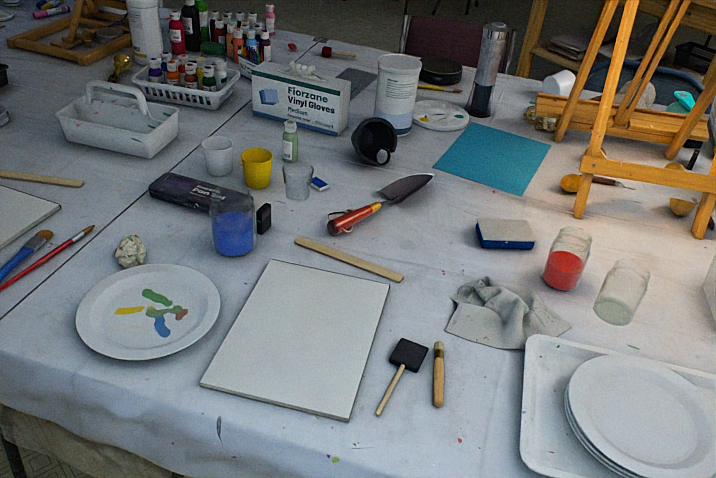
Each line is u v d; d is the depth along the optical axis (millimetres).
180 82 1618
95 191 1275
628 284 1191
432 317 1068
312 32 4240
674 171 1289
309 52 1999
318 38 2109
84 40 1851
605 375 958
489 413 917
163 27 2059
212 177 1357
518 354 1017
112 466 1568
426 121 1659
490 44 1606
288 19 4409
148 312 1011
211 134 1548
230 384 902
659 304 1152
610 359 974
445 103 1752
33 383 927
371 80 1865
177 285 1067
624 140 1694
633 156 1623
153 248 1147
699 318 1131
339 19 4511
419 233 1261
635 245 1298
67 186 1281
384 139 1476
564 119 1581
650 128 1598
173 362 939
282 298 1057
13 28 1934
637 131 1616
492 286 1105
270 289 1072
